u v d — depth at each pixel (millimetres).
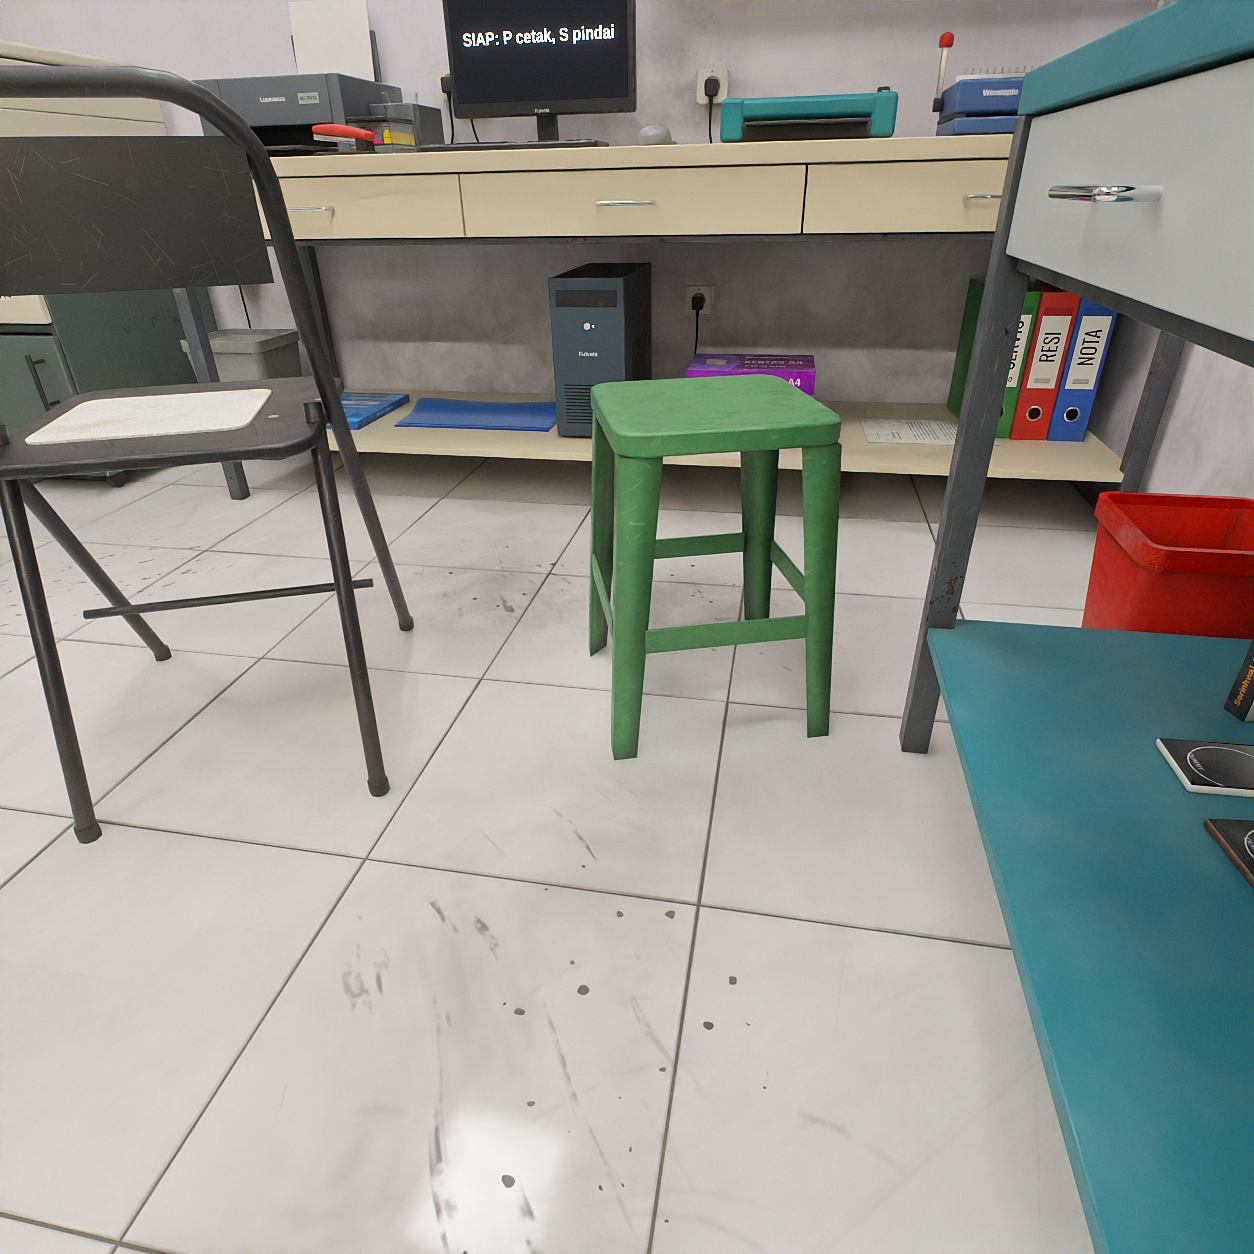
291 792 1047
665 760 1089
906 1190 620
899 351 2132
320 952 825
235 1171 642
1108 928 593
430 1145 657
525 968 804
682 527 1828
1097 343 1708
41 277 697
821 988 777
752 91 1913
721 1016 753
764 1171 634
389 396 2251
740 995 772
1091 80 562
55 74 634
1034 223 692
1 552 1778
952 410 2038
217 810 1019
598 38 1779
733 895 882
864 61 1843
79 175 670
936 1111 672
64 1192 631
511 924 852
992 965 796
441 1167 642
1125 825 686
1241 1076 494
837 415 942
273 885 906
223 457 856
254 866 933
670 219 1543
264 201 738
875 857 927
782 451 1792
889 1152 645
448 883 904
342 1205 619
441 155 1560
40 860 948
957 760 1077
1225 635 993
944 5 1767
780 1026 743
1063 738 794
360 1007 769
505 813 1004
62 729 940
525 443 1888
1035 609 1448
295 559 1712
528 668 1305
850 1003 762
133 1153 656
